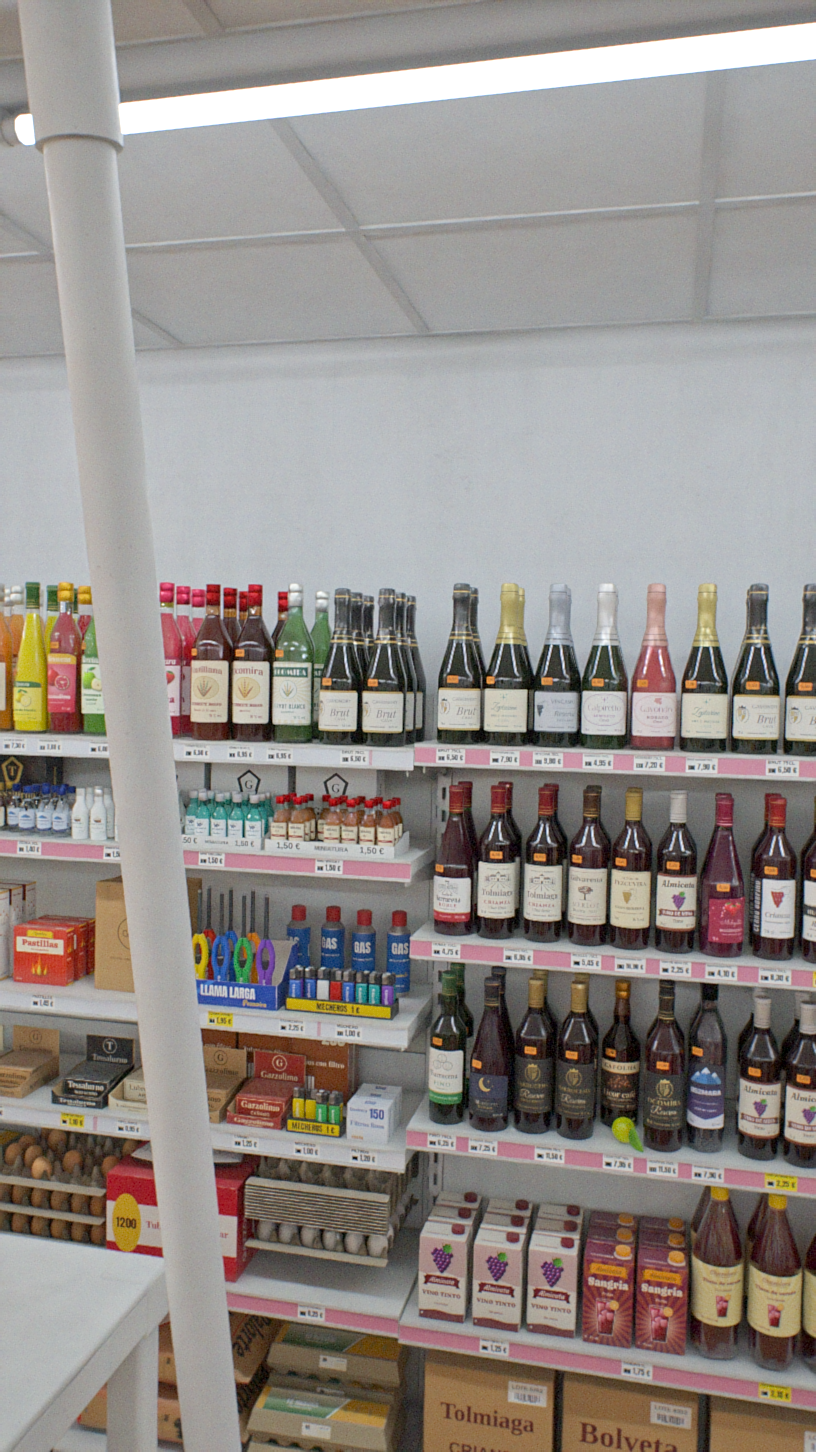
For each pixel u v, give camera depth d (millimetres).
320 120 1570
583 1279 2351
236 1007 2289
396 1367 2348
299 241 2007
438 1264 2182
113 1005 2331
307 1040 2431
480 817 2373
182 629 2391
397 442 2553
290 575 2625
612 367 2434
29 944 2429
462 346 2510
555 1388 2224
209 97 1382
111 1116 2339
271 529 2632
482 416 2505
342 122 1574
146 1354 967
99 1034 2699
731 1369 2051
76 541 2751
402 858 2199
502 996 2275
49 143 649
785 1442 2043
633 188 1762
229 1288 2268
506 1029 2265
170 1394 2391
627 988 2210
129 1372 963
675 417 2407
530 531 2489
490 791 2189
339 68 1345
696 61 1246
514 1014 2372
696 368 2393
